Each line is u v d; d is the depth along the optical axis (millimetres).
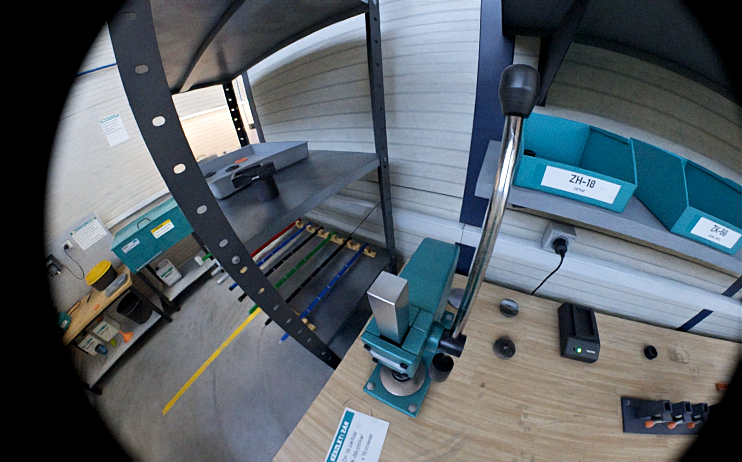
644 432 153
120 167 849
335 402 333
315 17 310
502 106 129
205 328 1173
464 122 442
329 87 535
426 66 397
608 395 260
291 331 323
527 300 527
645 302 412
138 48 53
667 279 331
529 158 189
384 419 308
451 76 388
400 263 902
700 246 104
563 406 277
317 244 777
